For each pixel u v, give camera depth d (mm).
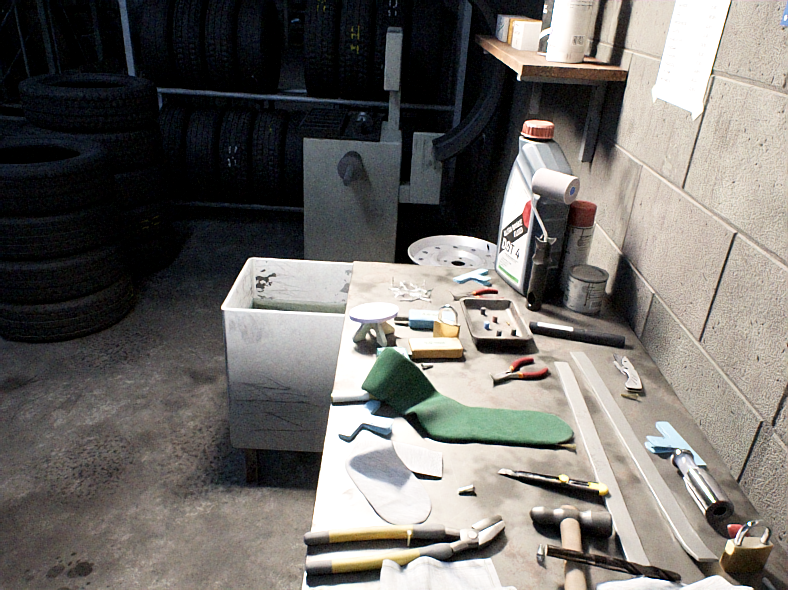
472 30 4307
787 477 803
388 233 3346
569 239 1376
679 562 757
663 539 787
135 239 3313
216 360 2723
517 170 1340
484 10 2550
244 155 3867
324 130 3108
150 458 2156
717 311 986
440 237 2523
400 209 4099
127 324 2956
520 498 835
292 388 1881
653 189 1245
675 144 1162
